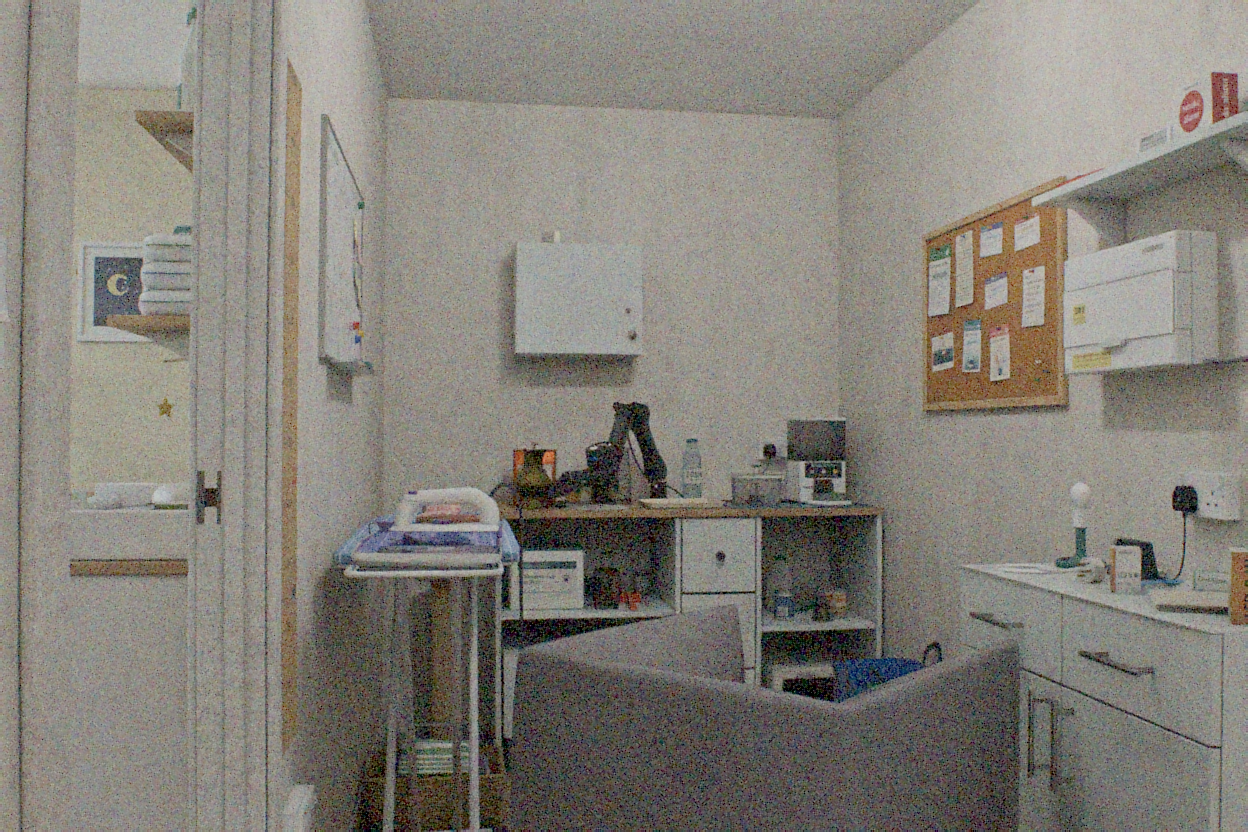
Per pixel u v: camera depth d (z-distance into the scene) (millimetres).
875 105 3858
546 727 1911
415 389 4001
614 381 4110
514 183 4066
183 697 1803
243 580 1595
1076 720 1965
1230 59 2032
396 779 2930
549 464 3792
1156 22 2258
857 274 4039
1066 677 2002
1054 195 2357
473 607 2772
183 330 1924
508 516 3536
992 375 2959
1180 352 2055
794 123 4229
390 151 4000
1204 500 2063
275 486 1623
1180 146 1928
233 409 1595
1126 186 2239
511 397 4053
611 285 3901
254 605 1606
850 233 4113
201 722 1592
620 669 1822
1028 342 2775
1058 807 2020
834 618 3827
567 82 3821
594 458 3595
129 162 3863
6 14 679
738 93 3938
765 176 4209
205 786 1591
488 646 4027
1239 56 2007
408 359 3999
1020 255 2816
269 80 1620
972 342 3084
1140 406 2322
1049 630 2064
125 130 3862
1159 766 1721
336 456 2516
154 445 3863
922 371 3415
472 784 2443
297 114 1810
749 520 3666
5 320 651
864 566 3848
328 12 2284
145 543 1798
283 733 1701
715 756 1672
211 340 1603
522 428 4057
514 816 1963
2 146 678
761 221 4204
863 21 3228
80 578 1782
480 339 4039
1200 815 1618
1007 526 2903
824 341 4234
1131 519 2352
